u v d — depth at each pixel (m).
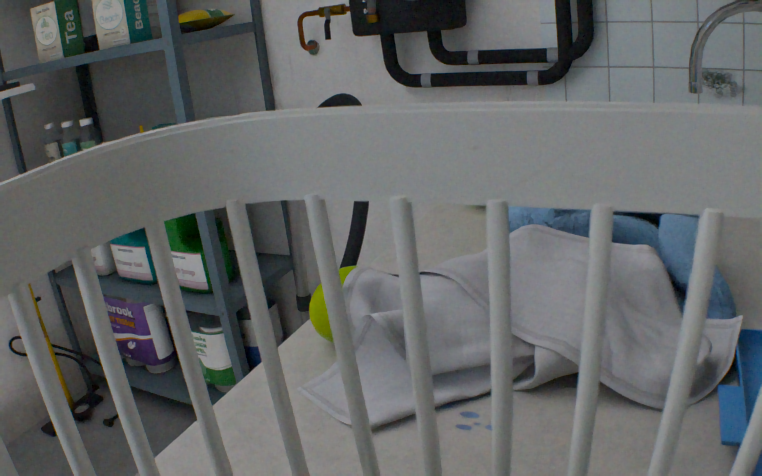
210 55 1.764
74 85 2.025
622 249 0.517
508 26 1.373
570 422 0.398
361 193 0.253
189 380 0.271
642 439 0.370
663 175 0.203
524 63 1.391
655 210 0.207
